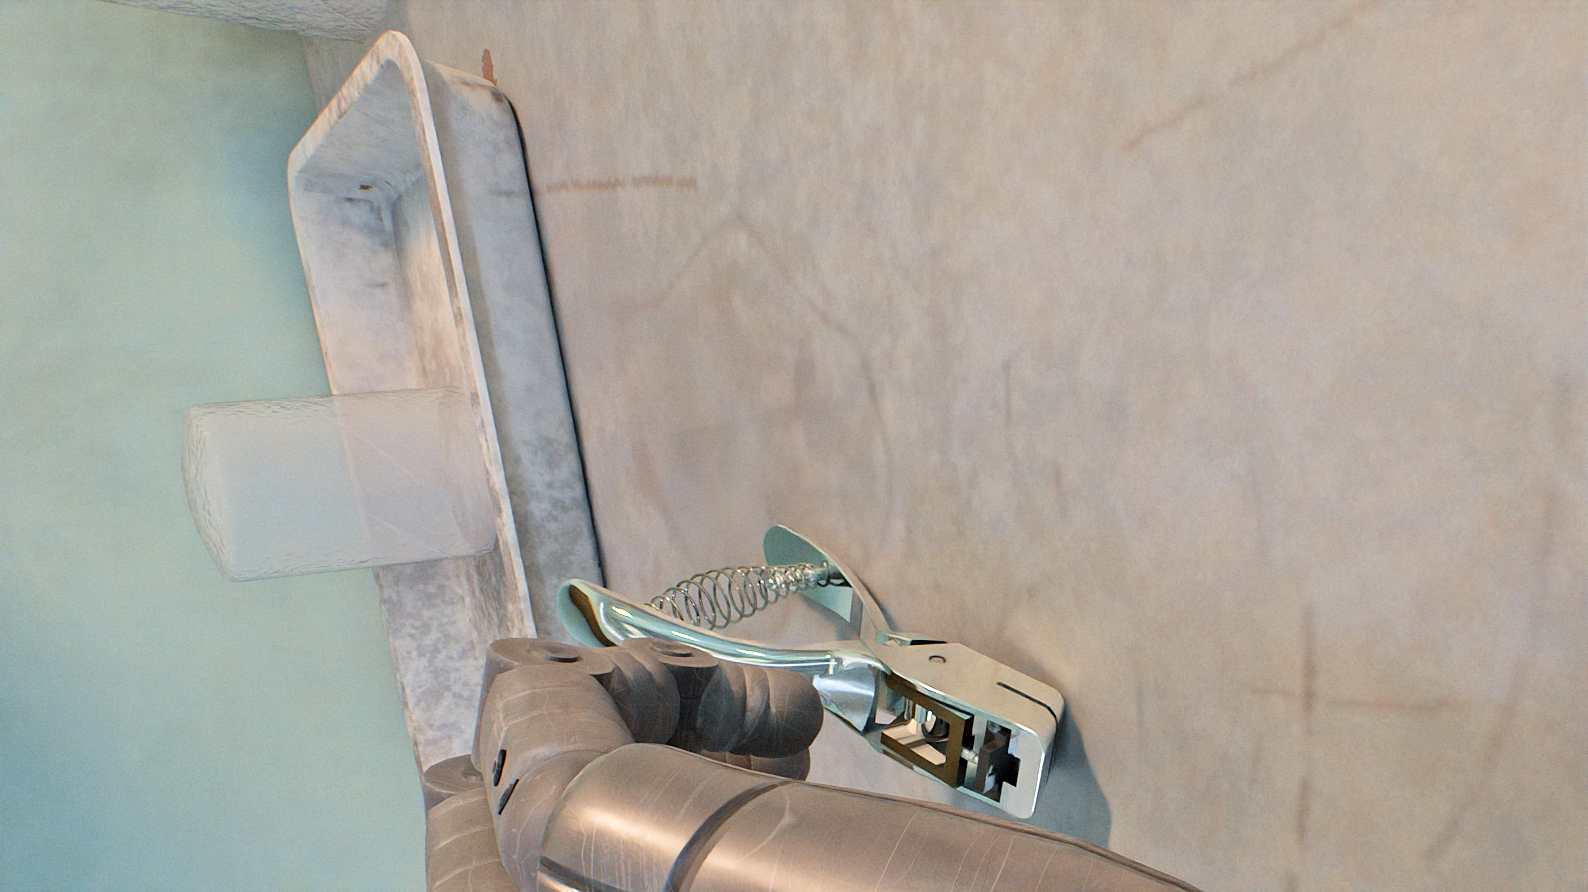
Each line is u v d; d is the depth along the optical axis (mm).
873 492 360
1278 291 244
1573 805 222
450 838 147
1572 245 200
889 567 363
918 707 320
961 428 325
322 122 530
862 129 327
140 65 629
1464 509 225
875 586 370
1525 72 200
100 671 641
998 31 284
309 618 696
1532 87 200
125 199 630
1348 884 263
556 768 117
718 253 394
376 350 613
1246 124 241
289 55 667
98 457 633
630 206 430
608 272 454
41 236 611
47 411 619
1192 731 287
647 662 161
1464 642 230
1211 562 272
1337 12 222
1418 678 239
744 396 402
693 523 448
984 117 293
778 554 389
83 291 623
